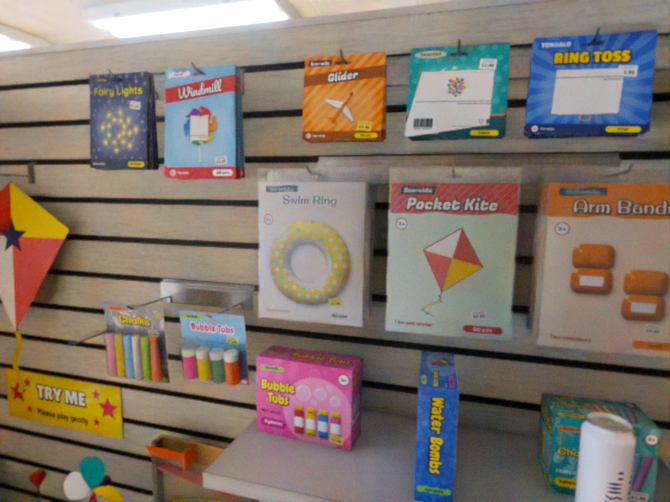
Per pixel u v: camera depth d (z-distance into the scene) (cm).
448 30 82.5
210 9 235.6
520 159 81.2
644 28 73.7
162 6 236.7
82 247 113.7
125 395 115.1
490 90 69.8
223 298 102.9
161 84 101.3
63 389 120.6
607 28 75.2
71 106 109.6
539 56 67.3
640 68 63.7
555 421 67.9
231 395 105.6
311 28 89.9
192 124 85.8
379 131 75.0
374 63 74.6
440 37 83.0
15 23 277.8
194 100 85.2
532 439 84.8
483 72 69.8
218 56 96.6
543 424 74.4
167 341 109.3
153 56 101.3
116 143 91.2
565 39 66.2
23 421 127.2
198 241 104.9
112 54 104.4
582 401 73.5
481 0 80.3
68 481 106.0
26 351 123.7
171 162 87.8
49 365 121.8
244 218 99.2
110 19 251.1
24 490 132.3
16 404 126.6
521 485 70.9
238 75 83.6
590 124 66.1
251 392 103.9
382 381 94.1
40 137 113.6
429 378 67.5
